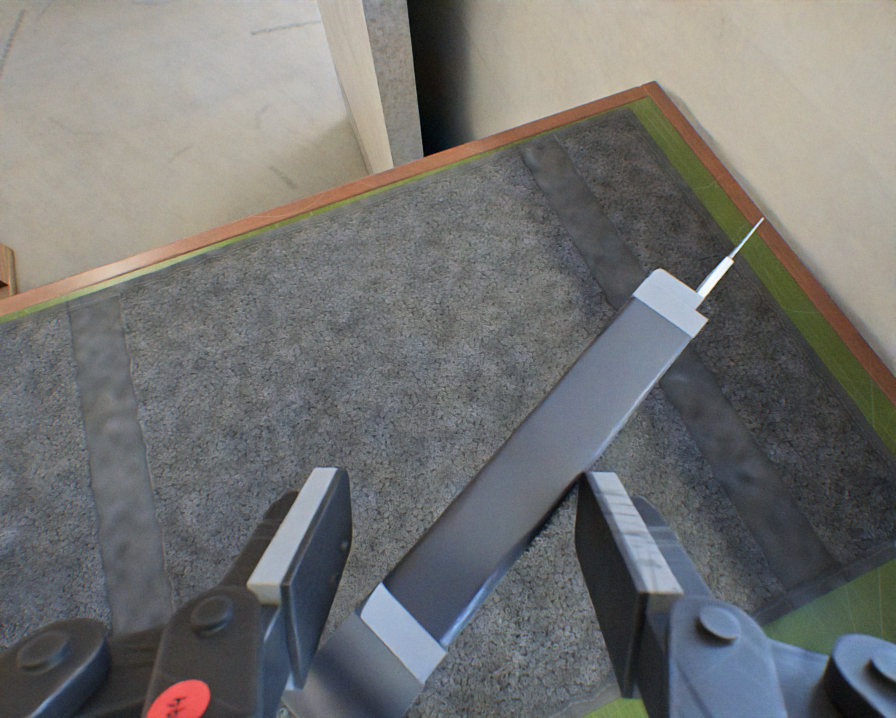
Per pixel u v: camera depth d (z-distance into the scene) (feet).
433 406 0.741
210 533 0.680
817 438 0.710
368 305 0.808
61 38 5.731
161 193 4.843
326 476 0.333
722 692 0.181
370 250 0.848
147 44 5.659
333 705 0.269
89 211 4.780
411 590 0.304
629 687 0.252
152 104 5.300
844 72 0.694
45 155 5.062
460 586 0.306
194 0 5.934
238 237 0.880
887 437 0.722
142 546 0.675
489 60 1.824
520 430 0.355
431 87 2.681
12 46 5.698
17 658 0.189
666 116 0.966
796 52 0.747
